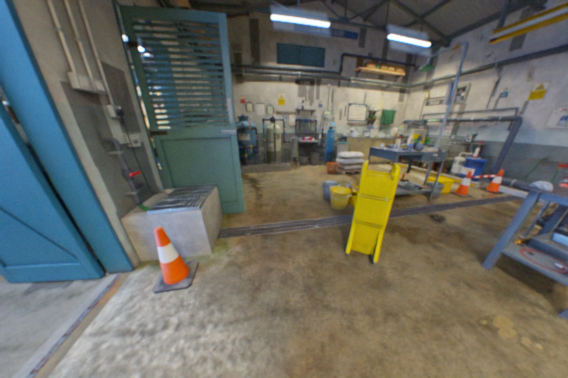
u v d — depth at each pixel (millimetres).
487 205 2319
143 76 1336
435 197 2520
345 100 4760
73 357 687
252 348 771
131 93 1288
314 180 3479
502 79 2932
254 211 2160
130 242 1198
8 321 801
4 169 750
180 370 679
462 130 3733
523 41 2583
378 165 5085
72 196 894
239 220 1943
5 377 596
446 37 3634
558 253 994
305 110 4614
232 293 1056
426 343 770
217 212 1713
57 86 749
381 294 1041
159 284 1078
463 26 3333
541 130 2532
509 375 629
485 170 3373
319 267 1273
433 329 828
